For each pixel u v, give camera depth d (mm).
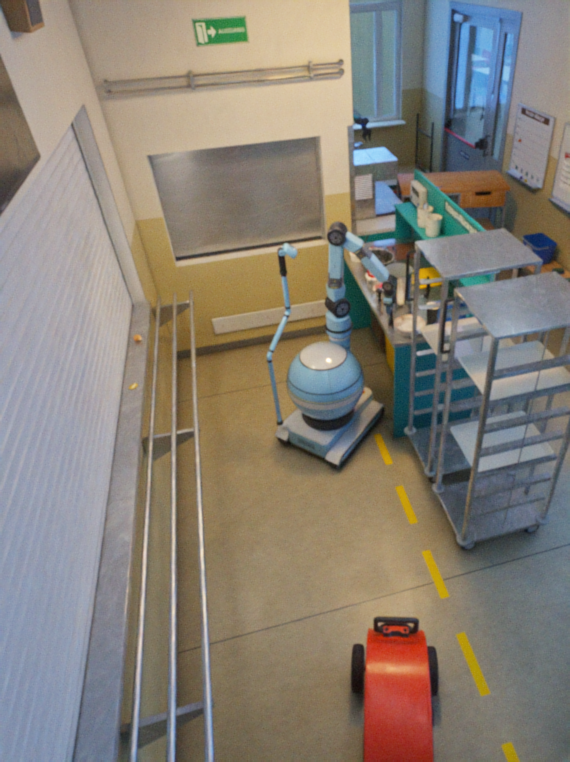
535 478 2865
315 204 4349
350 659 2662
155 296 4214
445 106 6671
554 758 2308
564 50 4326
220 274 4359
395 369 3465
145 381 3109
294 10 3418
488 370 2232
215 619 2850
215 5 3298
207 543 3225
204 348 4727
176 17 3283
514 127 5245
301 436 3641
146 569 2209
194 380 3179
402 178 5340
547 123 4696
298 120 3815
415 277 2937
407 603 2879
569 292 2364
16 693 1383
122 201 3582
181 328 4559
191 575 3060
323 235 4501
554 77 4510
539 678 2558
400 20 6783
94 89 3363
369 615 2835
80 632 1842
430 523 3277
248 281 4461
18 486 1601
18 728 1366
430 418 3831
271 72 3591
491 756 2321
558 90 4490
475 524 3084
